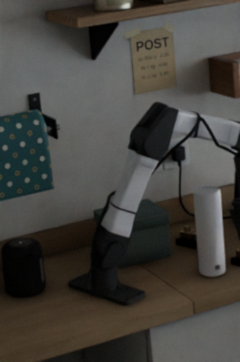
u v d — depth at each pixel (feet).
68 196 8.272
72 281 7.558
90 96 8.189
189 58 8.525
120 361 7.668
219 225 7.369
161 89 8.451
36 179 7.499
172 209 8.647
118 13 7.428
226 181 8.923
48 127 7.642
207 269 7.436
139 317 6.905
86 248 8.310
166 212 7.865
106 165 8.372
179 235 8.394
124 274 7.679
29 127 7.436
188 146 8.653
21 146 7.407
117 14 7.426
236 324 7.378
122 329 6.861
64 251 8.269
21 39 7.840
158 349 7.120
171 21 8.384
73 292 7.435
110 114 8.299
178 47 8.459
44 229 8.234
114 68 8.236
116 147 8.381
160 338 7.110
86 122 8.218
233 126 7.387
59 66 8.022
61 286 7.570
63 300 7.309
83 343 6.747
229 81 8.329
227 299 7.198
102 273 7.259
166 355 7.159
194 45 8.522
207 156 8.787
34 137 7.445
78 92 8.136
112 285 7.298
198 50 8.549
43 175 7.518
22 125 7.422
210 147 8.783
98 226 7.318
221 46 8.640
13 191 7.435
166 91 8.488
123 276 7.642
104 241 7.201
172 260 7.862
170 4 7.602
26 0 7.798
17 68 7.870
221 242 7.410
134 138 7.296
